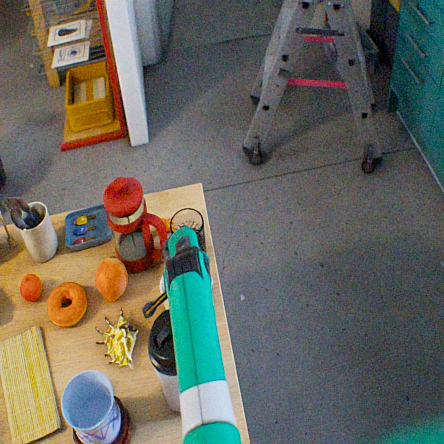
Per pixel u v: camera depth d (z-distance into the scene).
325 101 2.835
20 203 1.127
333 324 1.939
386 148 2.561
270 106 2.347
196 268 0.806
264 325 1.958
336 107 2.796
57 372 1.039
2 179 2.526
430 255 2.114
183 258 0.821
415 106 2.391
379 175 2.439
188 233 1.002
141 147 2.670
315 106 2.810
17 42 3.554
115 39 2.285
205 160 2.574
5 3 4.053
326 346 1.882
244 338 1.927
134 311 1.130
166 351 0.838
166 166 2.564
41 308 1.145
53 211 2.412
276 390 1.784
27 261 1.237
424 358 1.812
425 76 2.239
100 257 1.234
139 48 3.023
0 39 3.621
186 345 0.722
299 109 2.799
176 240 1.002
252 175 2.486
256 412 1.736
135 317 1.120
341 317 1.957
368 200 2.339
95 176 2.550
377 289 2.026
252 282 2.089
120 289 1.117
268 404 1.752
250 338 1.926
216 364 0.707
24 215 1.212
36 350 1.062
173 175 2.519
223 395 0.677
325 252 2.164
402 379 1.768
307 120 2.734
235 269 2.136
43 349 1.067
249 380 1.816
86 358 1.059
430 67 2.177
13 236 1.293
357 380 1.783
